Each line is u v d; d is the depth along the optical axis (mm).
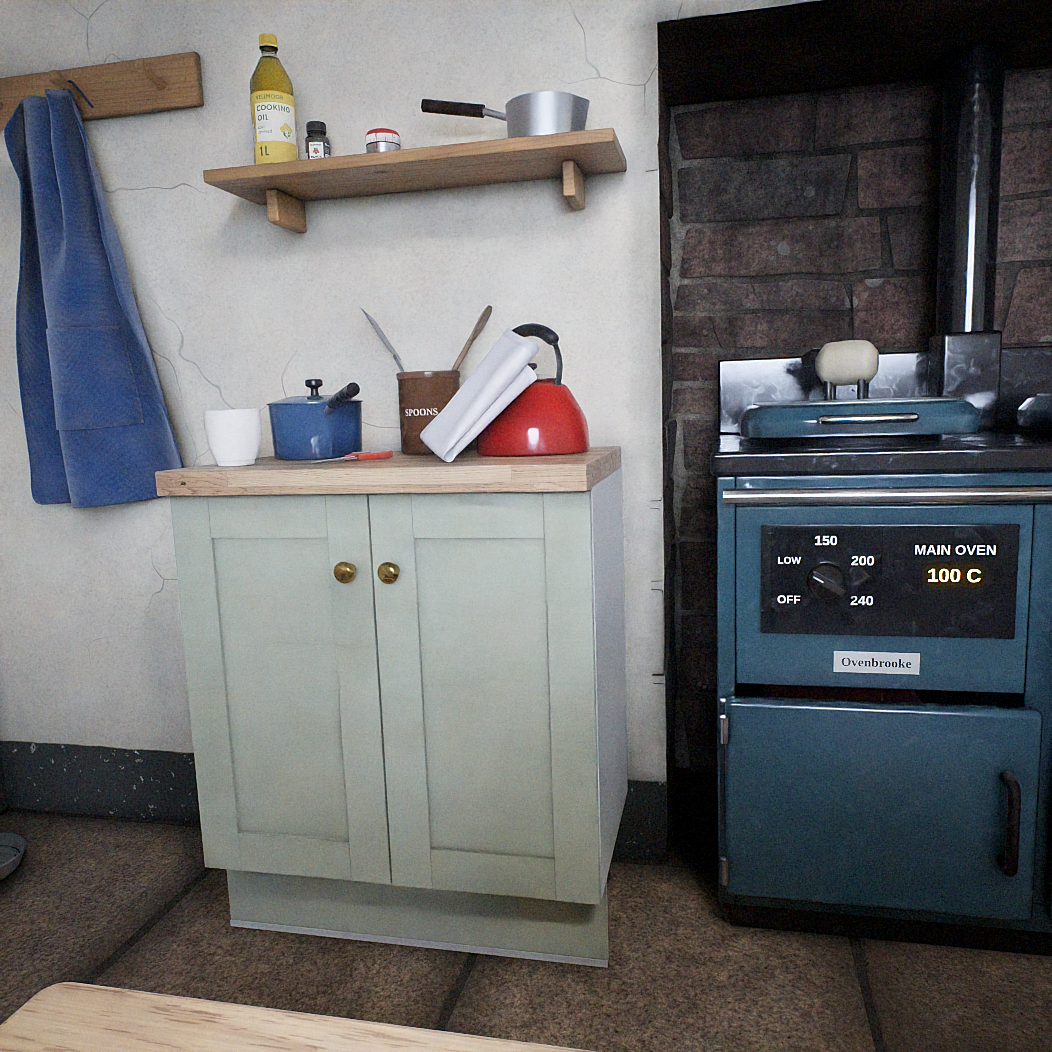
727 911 1590
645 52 1545
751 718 1410
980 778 1346
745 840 1443
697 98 1928
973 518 1326
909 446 1351
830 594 1373
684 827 1910
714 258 1995
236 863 1496
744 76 1806
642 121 1565
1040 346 1819
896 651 1380
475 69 1615
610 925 1559
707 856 1786
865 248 1926
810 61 1736
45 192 1720
